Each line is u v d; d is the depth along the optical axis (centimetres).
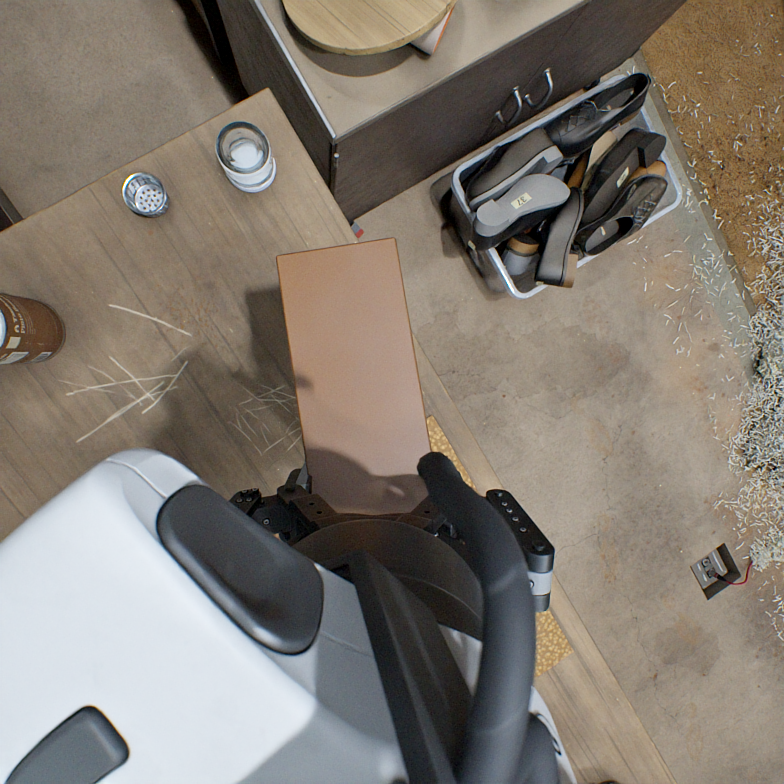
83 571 6.9
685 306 169.8
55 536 6.9
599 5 88.2
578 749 75.6
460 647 9.6
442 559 14.2
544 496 168.5
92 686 6.9
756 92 170.4
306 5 70.1
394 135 91.6
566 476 169.0
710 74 167.1
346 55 76.3
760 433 176.7
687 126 167.2
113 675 6.8
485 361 160.4
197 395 61.6
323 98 76.4
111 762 6.7
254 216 60.6
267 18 73.6
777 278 178.9
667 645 182.3
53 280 57.8
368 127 80.9
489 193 123.5
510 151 124.3
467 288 157.0
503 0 79.2
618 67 157.7
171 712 6.7
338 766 6.4
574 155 136.0
